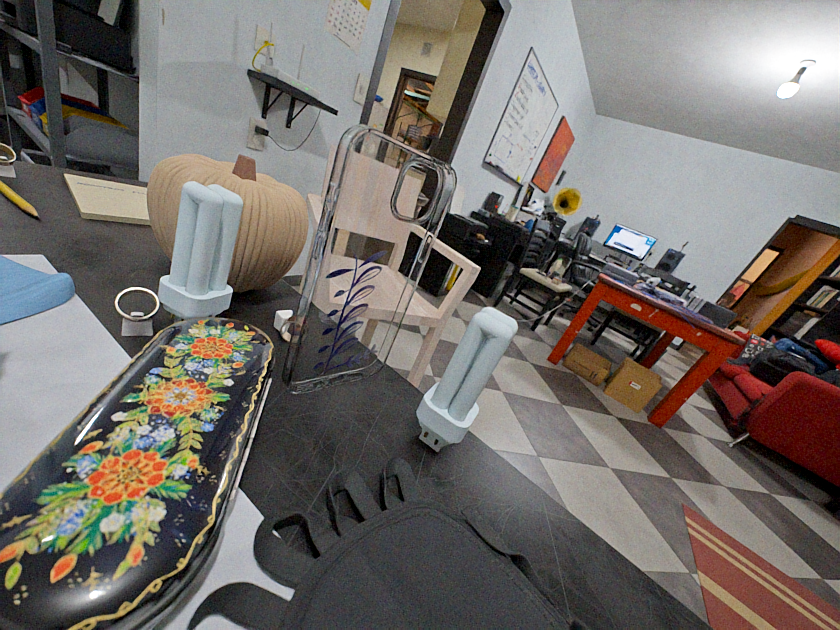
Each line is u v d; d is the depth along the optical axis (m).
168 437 0.121
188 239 0.192
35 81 2.394
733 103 3.186
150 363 0.148
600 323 3.983
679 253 4.257
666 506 1.452
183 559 0.096
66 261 0.240
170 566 0.093
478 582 0.134
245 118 1.317
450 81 2.585
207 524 0.106
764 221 4.033
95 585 0.083
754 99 2.998
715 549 1.321
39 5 1.004
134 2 1.387
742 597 1.158
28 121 1.401
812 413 2.061
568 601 0.158
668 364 3.777
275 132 1.435
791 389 2.098
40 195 0.311
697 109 3.556
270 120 1.394
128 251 0.282
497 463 0.222
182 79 1.113
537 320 2.935
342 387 0.231
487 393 1.724
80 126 1.320
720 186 4.202
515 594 0.138
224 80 1.202
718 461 2.042
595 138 4.873
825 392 2.010
